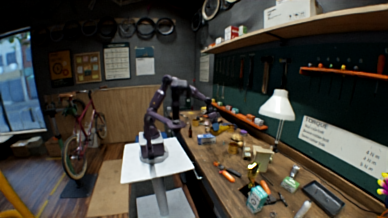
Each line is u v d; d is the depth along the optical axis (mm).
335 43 479
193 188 1661
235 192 606
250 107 1286
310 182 572
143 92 2598
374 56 310
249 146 1048
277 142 929
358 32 358
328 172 577
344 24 358
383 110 308
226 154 943
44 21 1415
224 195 591
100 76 2192
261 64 1070
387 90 282
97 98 2304
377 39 284
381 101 314
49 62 1715
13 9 972
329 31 480
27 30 1356
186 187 1675
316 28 502
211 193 720
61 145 1207
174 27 2271
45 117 1969
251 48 1180
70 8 1547
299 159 787
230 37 1162
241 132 1235
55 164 1724
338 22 366
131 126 2728
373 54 312
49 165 1660
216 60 1840
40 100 1838
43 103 1882
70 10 1562
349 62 434
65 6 1491
